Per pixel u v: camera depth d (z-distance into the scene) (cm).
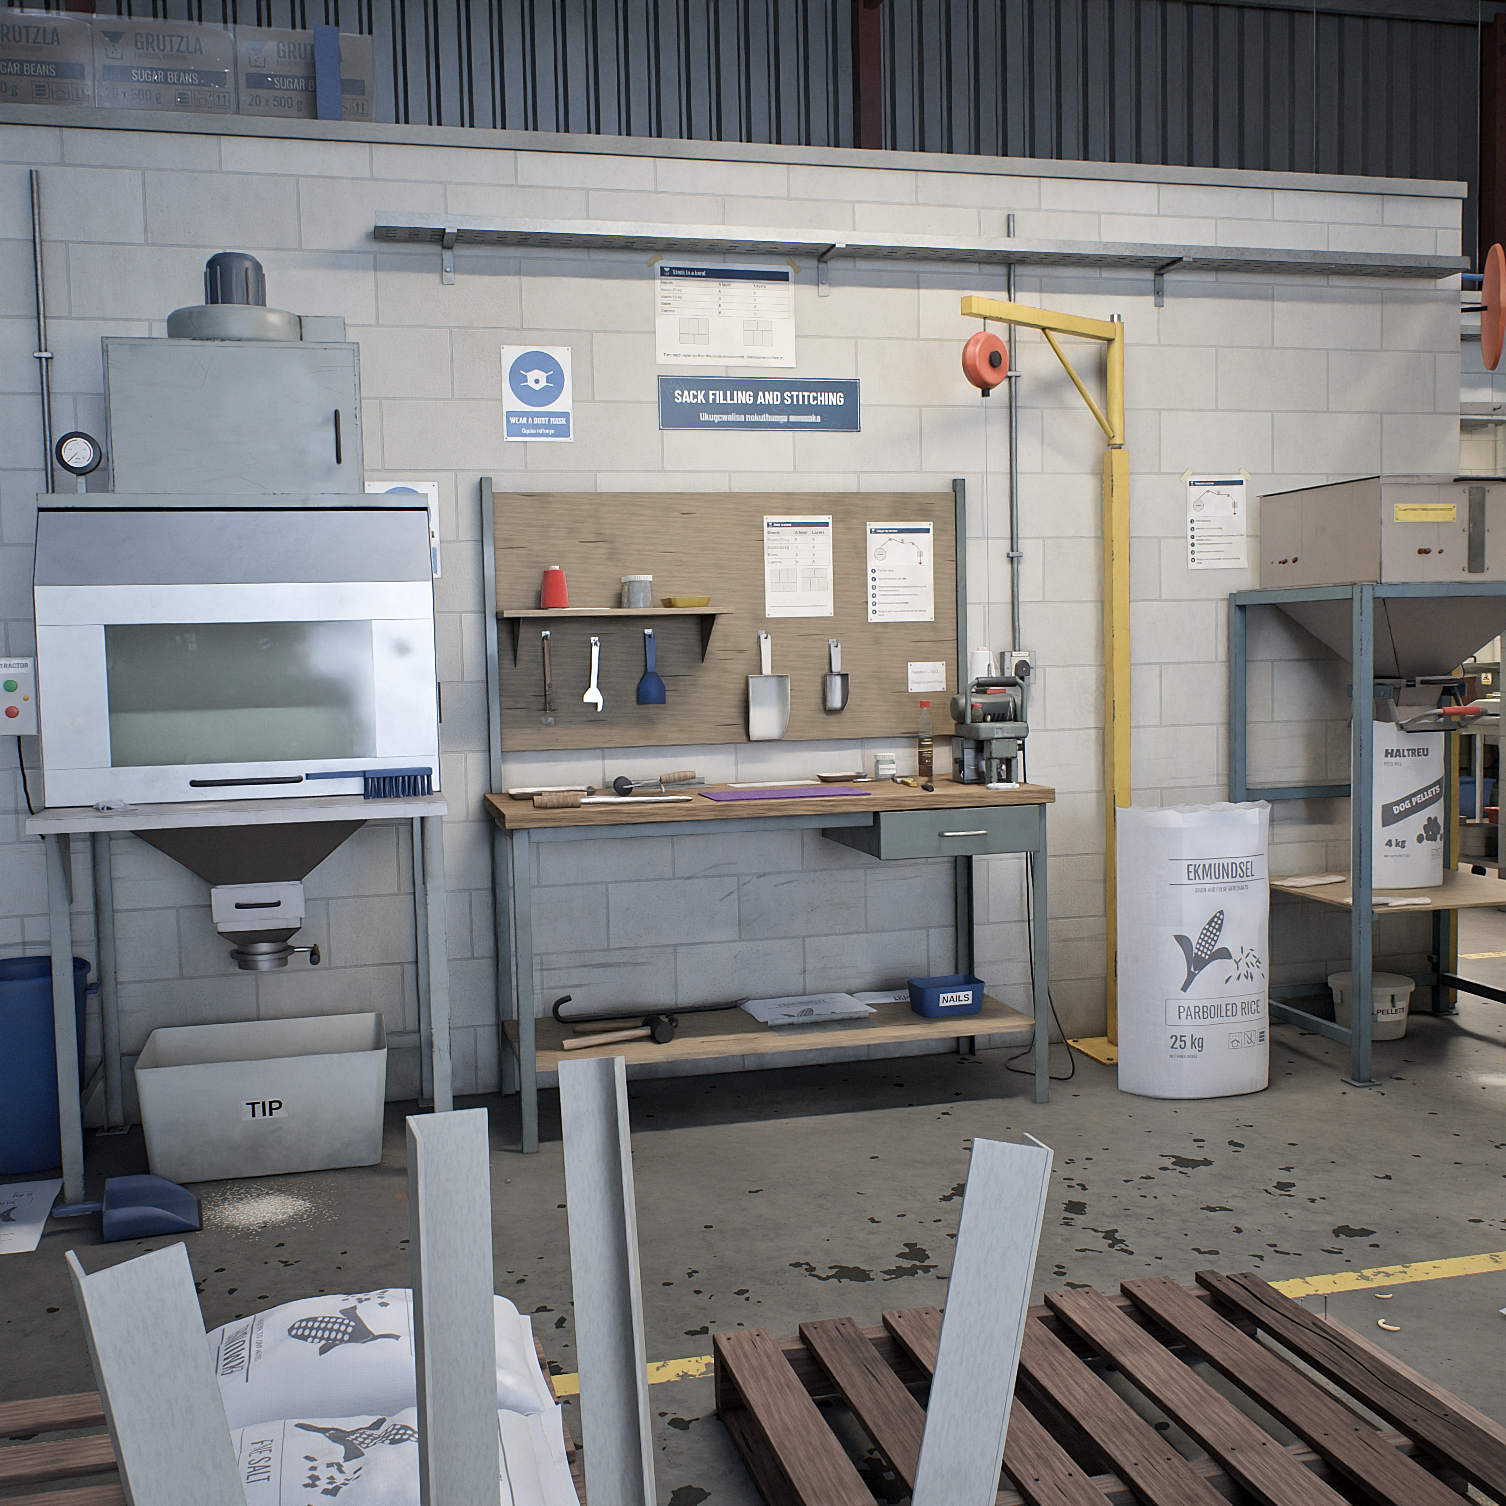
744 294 477.6
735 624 480.7
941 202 490.7
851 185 483.6
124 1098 449.6
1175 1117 435.5
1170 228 509.5
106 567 375.8
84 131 431.7
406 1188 392.0
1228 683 524.4
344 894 460.6
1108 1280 326.3
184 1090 395.2
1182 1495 219.6
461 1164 101.0
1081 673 511.6
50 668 371.5
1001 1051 509.3
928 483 495.3
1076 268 502.7
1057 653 509.2
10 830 438.1
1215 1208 365.8
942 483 496.4
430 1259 100.7
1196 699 521.9
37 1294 331.6
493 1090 474.5
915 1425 240.9
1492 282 532.3
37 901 440.9
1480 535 465.0
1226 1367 257.8
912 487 494.2
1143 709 517.6
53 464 435.0
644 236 452.8
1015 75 1049.3
